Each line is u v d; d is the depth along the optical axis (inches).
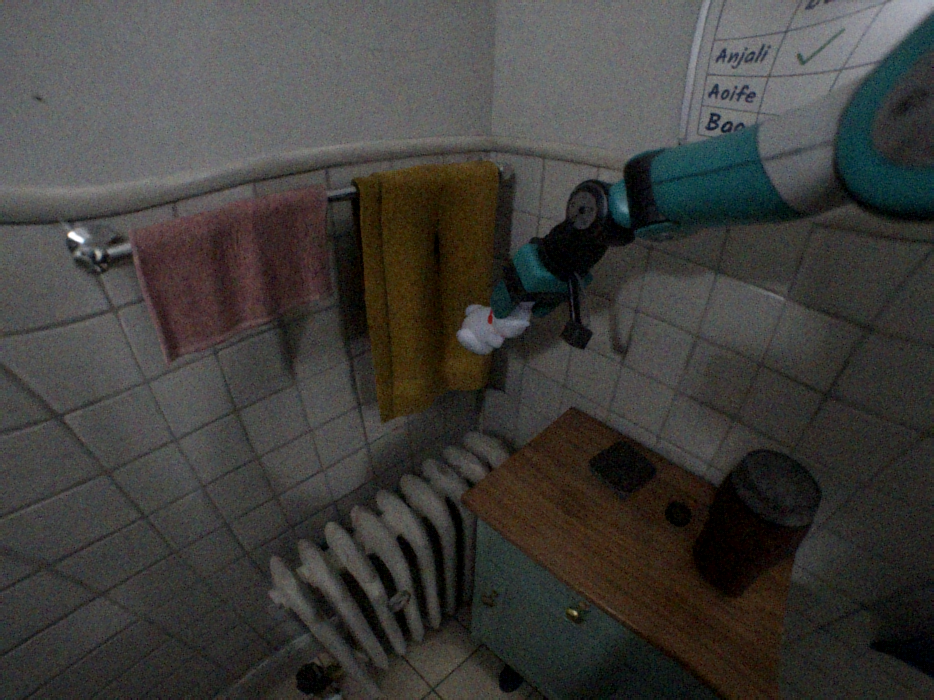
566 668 26.72
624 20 17.41
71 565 16.94
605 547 20.43
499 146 26.92
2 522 14.58
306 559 24.44
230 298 16.14
